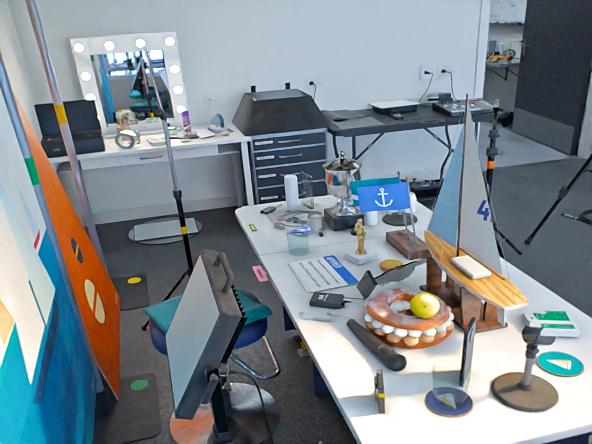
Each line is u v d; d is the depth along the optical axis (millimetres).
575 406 1153
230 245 3632
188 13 3637
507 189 4334
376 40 4023
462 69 4288
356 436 1120
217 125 3750
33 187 1738
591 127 4824
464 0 4052
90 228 2880
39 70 3569
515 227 3660
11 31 3288
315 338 1428
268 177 3717
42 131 3472
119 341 2658
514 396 1171
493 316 1439
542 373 1255
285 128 3597
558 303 1521
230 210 4226
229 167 4174
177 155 3502
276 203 2362
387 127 3669
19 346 1241
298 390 2275
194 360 1246
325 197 2399
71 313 1873
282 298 1629
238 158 4160
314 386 2207
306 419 2118
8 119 1581
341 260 1832
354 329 1426
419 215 2156
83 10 3481
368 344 1363
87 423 1759
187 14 3638
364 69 4096
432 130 4457
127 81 3613
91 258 2742
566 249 3326
